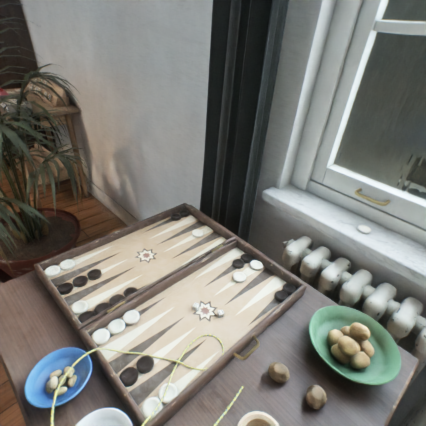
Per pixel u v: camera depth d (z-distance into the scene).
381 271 0.889
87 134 2.011
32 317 0.695
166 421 0.548
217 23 0.841
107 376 0.590
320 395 0.575
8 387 1.218
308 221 0.943
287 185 1.074
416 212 0.850
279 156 1.000
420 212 0.844
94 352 0.608
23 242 1.554
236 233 1.109
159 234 0.940
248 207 1.004
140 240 0.912
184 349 0.648
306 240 0.955
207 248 0.904
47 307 0.717
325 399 0.579
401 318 0.747
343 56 0.833
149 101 1.408
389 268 0.816
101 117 1.793
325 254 0.913
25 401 0.565
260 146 0.889
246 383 0.611
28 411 0.553
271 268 0.846
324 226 0.909
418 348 0.734
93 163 2.106
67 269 0.797
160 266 0.832
